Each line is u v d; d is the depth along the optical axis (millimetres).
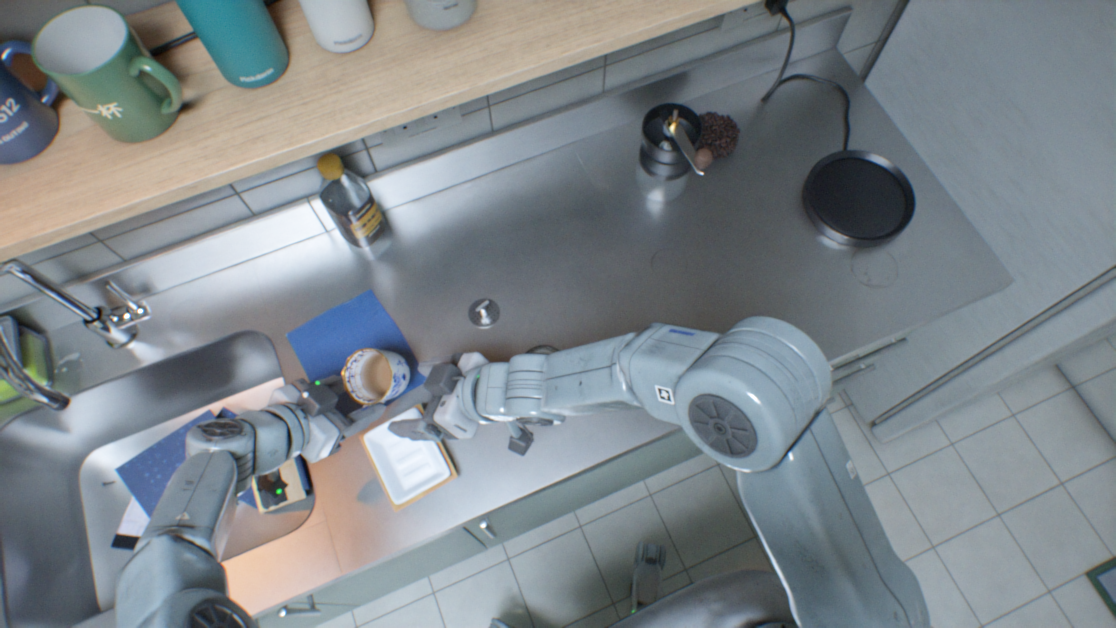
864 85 1298
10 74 624
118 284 1088
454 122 1031
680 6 738
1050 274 1131
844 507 538
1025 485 1838
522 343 1103
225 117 688
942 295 1128
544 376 714
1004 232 1187
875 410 1796
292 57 717
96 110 628
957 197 1257
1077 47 950
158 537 576
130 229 1017
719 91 1296
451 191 1217
